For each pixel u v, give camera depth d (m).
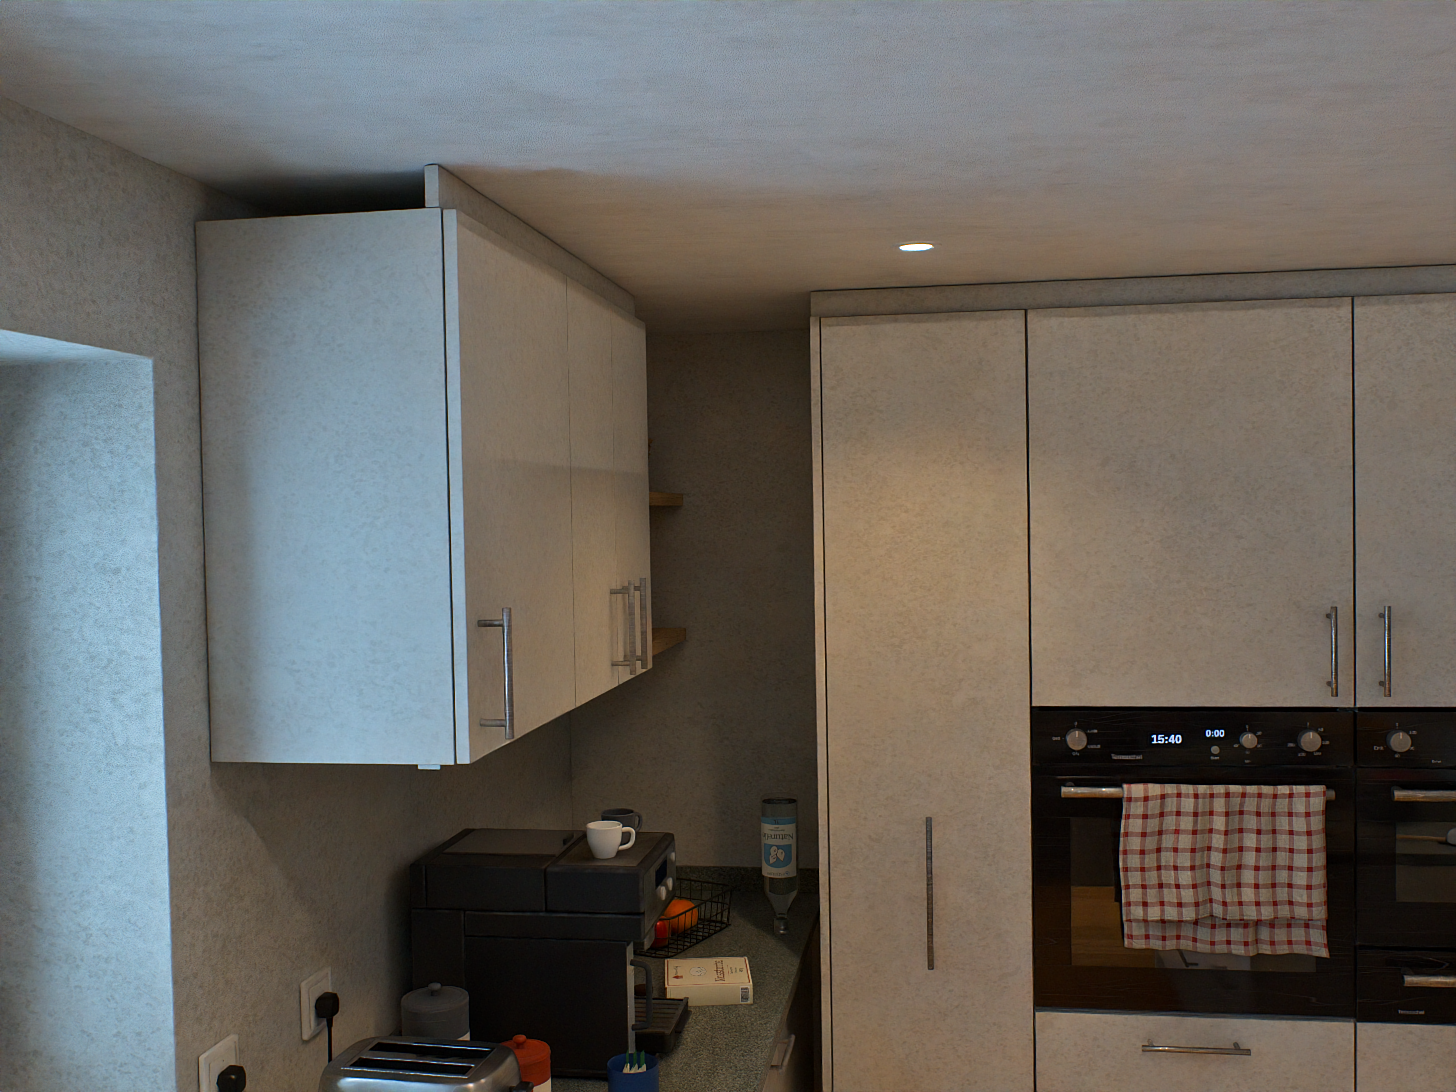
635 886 2.249
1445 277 2.580
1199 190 1.944
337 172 1.754
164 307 1.703
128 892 1.706
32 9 1.177
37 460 1.706
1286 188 1.940
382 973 2.322
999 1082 2.737
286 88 1.409
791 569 3.375
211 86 1.397
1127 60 1.371
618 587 2.524
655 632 3.294
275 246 1.754
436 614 1.737
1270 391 2.615
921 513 2.725
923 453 2.721
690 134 1.611
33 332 1.457
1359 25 1.279
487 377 1.824
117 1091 1.717
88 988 1.719
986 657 2.714
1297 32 1.296
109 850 1.708
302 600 1.764
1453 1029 2.600
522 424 1.971
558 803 3.368
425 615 1.739
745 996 2.624
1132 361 2.653
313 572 1.761
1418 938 2.604
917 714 2.739
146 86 1.392
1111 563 2.671
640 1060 2.148
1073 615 2.685
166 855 1.696
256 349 1.763
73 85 1.383
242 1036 1.863
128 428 1.685
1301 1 1.215
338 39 1.269
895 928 2.760
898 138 1.645
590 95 1.454
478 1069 1.855
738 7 1.209
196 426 1.772
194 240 1.772
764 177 1.825
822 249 2.334
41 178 1.472
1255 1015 2.675
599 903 2.260
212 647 1.786
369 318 1.738
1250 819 2.588
